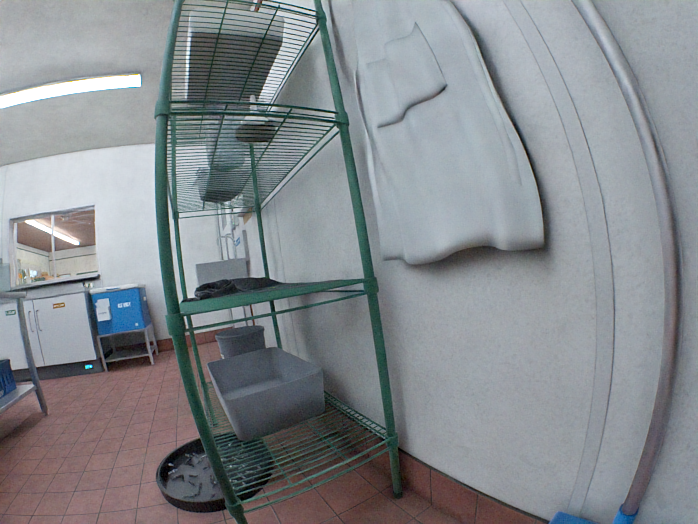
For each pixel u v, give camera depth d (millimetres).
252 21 704
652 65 148
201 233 3332
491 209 369
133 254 2876
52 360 1790
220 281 970
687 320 164
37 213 2208
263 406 716
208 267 1784
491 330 437
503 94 349
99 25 1116
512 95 337
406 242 526
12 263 2029
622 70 162
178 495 650
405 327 634
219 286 955
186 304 697
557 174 308
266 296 573
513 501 374
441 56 383
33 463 589
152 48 1583
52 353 1802
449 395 530
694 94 114
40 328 1763
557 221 320
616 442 229
